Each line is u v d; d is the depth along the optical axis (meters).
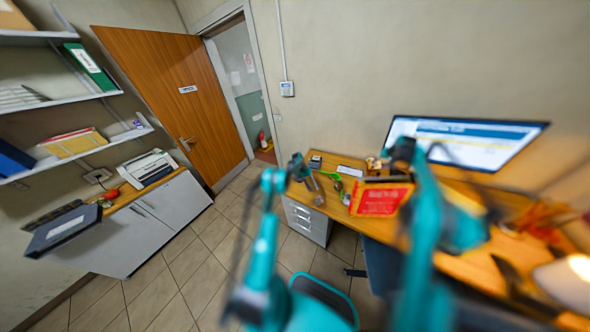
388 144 0.906
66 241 0.884
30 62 0.909
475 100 0.687
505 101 0.640
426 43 0.674
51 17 0.934
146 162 1.252
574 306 0.428
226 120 1.999
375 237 0.705
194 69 1.512
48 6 0.919
